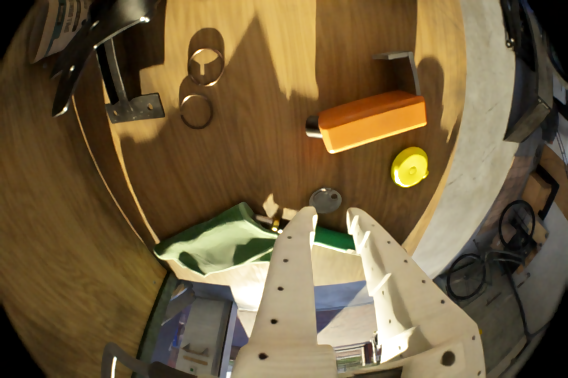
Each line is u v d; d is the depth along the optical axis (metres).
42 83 0.072
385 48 0.124
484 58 0.566
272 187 0.213
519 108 0.627
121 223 0.252
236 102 0.163
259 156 0.193
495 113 0.763
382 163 0.189
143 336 0.216
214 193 0.223
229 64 0.143
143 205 0.246
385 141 0.175
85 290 0.140
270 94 0.158
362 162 0.190
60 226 0.126
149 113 0.157
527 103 0.544
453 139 0.162
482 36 0.470
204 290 2.370
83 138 0.175
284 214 0.235
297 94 0.157
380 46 0.124
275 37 0.129
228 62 0.142
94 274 0.168
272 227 0.221
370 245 0.064
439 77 0.128
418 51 0.119
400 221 0.236
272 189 0.215
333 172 0.199
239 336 4.391
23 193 0.065
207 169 0.204
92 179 0.197
